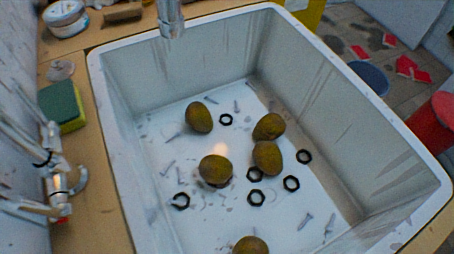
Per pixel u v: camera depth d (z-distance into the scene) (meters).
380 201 0.493
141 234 0.300
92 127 0.382
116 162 0.354
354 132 0.502
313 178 0.606
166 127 0.679
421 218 0.314
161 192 0.577
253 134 0.643
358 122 0.482
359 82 0.460
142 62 0.558
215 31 0.585
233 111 0.717
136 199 0.325
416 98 1.640
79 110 0.363
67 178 0.295
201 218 0.547
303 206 0.567
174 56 0.588
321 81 0.540
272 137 0.617
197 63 0.642
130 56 0.530
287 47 0.608
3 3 0.368
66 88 0.385
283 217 0.552
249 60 0.732
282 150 0.649
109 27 0.530
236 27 0.605
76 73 0.448
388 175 0.451
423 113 1.144
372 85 1.467
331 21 2.122
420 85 1.718
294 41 0.574
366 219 0.521
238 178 0.602
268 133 0.610
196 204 0.564
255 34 0.655
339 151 0.568
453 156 1.264
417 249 0.287
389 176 0.450
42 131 0.307
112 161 0.355
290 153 0.644
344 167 0.570
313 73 0.555
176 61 0.603
